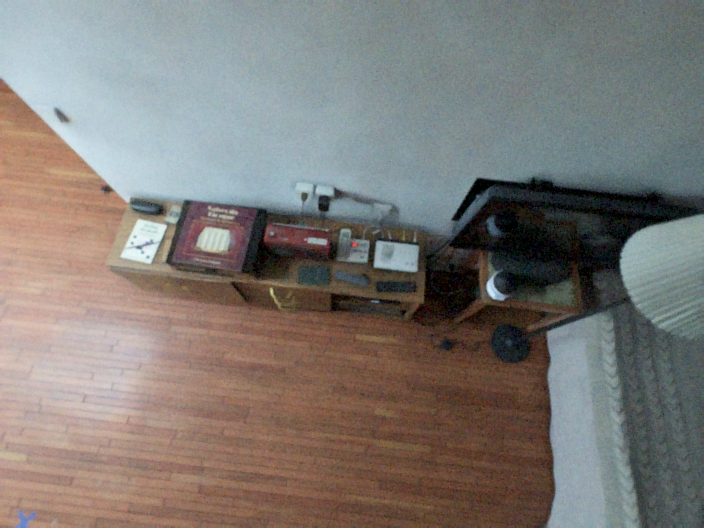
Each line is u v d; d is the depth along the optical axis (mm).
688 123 1147
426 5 910
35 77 1283
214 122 1391
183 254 1735
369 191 1705
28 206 2544
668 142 1228
